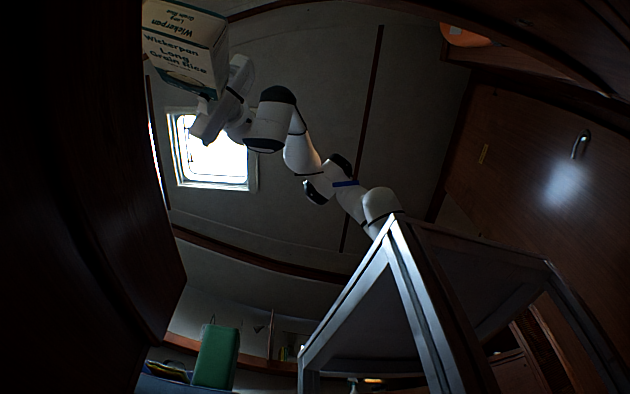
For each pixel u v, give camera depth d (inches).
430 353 7.09
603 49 5.42
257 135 23.98
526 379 45.40
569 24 5.34
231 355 35.20
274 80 55.56
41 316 3.31
